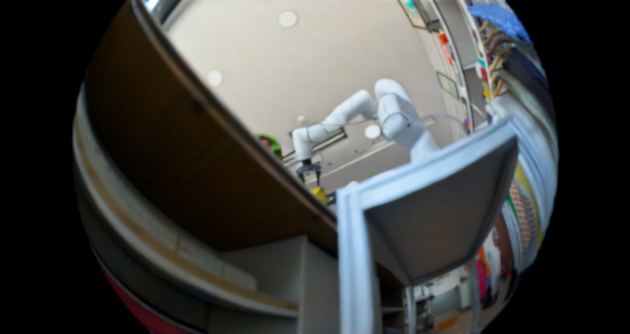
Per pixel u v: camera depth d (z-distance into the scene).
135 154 0.378
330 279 0.537
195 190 0.445
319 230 0.527
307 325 0.351
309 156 0.910
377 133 2.715
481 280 1.110
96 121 0.293
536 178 0.143
